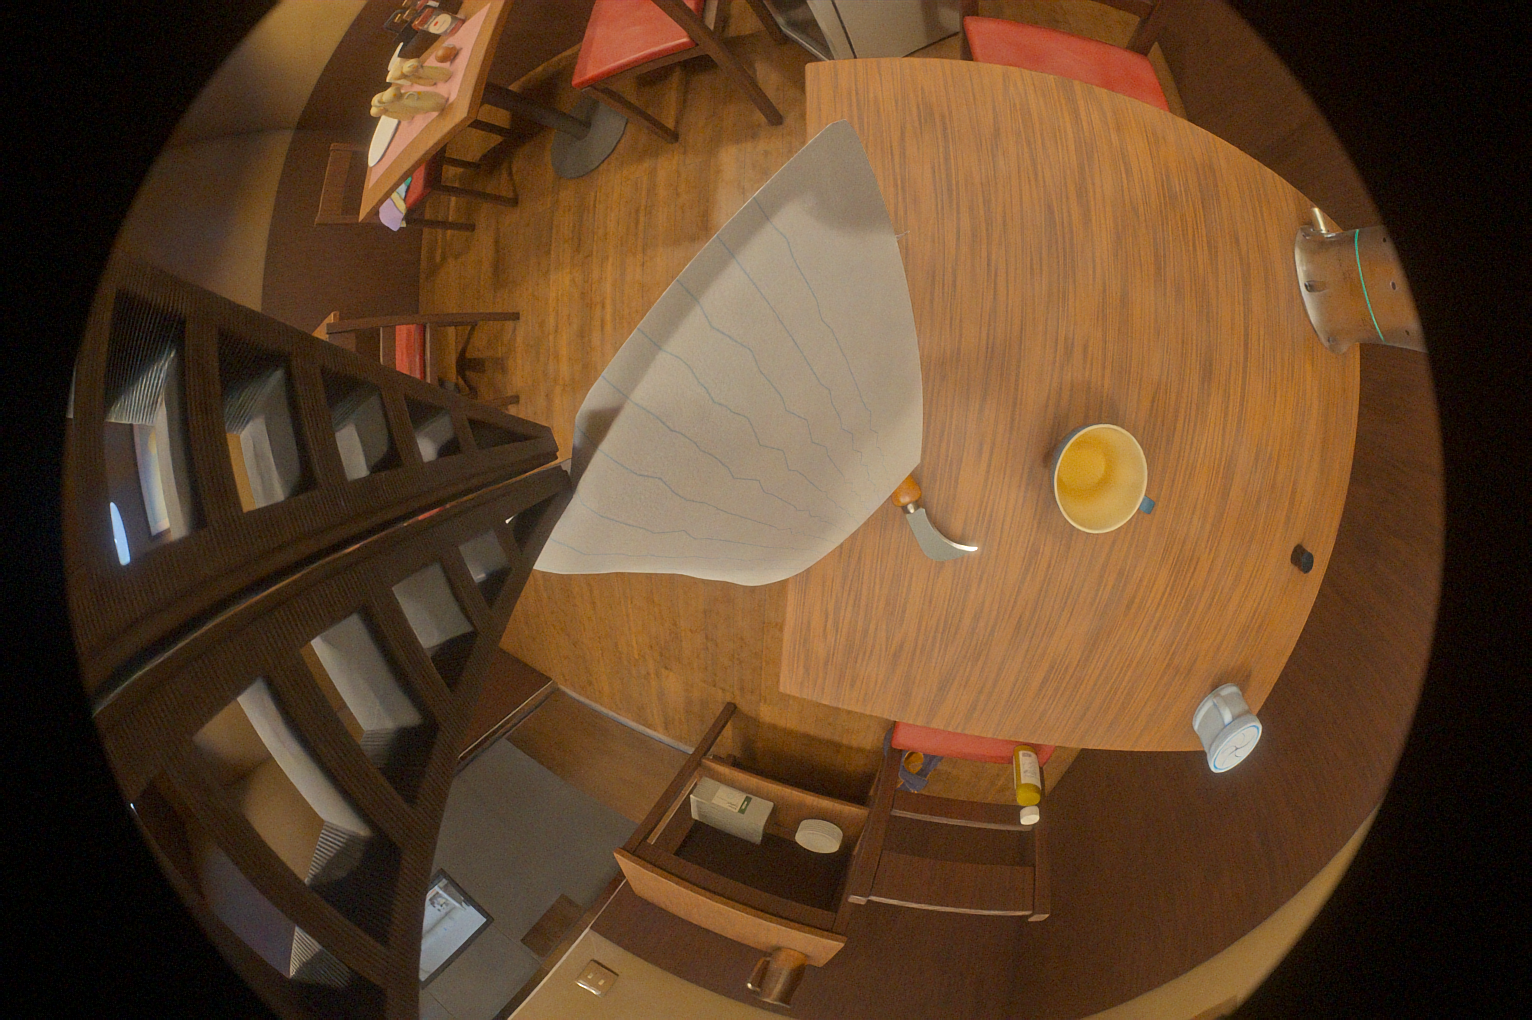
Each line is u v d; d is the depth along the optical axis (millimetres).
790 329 69
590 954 845
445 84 458
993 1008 539
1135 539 319
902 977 774
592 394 54
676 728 1899
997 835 1296
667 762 1837
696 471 73
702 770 1421
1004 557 387
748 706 1647
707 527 92
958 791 1381
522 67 1035
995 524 382
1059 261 279
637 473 63
